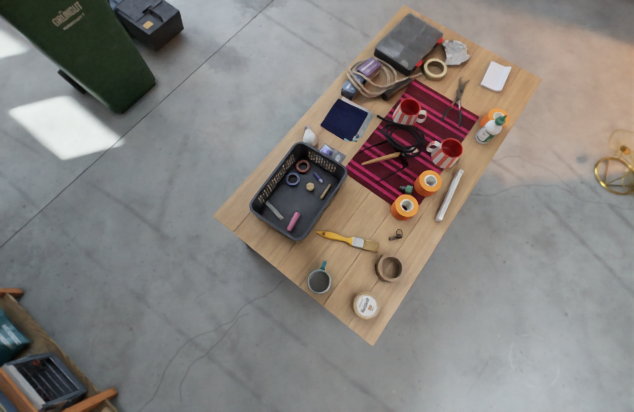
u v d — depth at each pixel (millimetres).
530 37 2466
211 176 2061
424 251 1127
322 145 1269
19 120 2199
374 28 2492
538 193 2029
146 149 2126
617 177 2068
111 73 1946
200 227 1946
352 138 1274
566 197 2020
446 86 1367
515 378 1676
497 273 1859
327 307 1062
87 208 1985
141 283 1833
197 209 1985
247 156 2111
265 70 2351
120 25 1813
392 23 1488
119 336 1738
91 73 1841
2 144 2136
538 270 1865
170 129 2179
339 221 1163
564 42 2451
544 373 1684
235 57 2391
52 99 2259
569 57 2401
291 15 2536
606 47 2435
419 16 1503
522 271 1863
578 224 1960
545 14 2548
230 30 2481
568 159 2111
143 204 1995
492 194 2025
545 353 1716
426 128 1293
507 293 1821
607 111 2239
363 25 2503
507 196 2021
